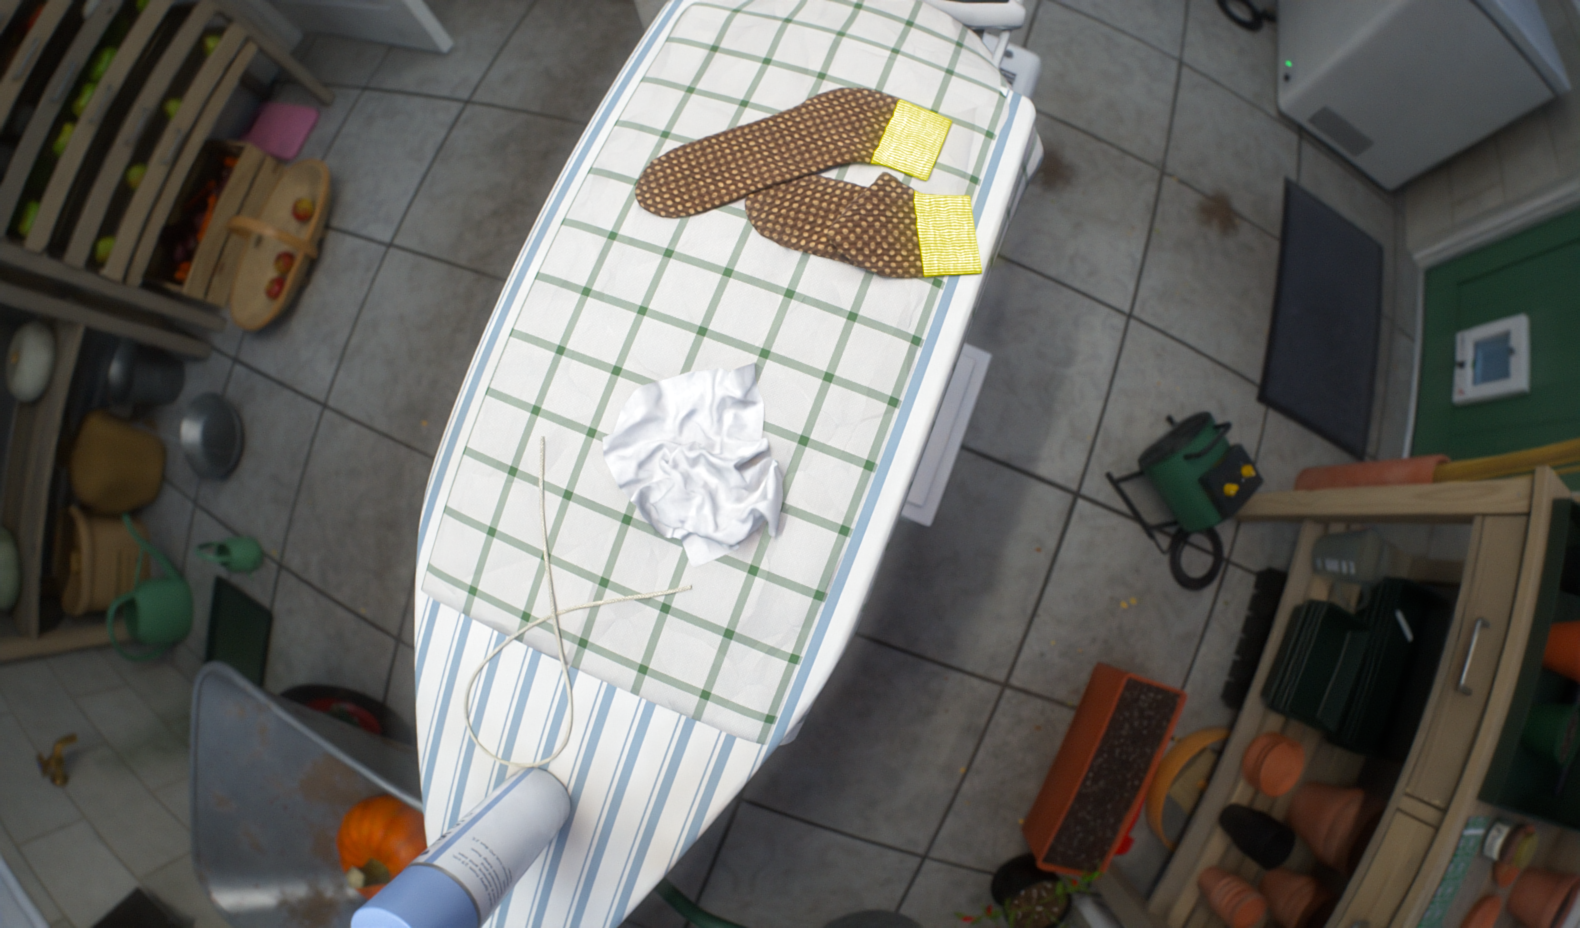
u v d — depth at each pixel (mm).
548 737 440
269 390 1332
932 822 1302
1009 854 1299
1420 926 444
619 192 455
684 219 455
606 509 446
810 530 445
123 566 1177
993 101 458
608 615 443
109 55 575
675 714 441
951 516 1327
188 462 1257
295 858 832
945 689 1315
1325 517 996
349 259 1345
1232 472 1057
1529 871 437
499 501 445
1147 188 1358
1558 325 798
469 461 446
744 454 436
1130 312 1347
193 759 691
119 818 702
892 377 449
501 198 1349
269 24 1218
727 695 440
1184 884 1038
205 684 708
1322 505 997
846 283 453
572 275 451
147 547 1141
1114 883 1148
